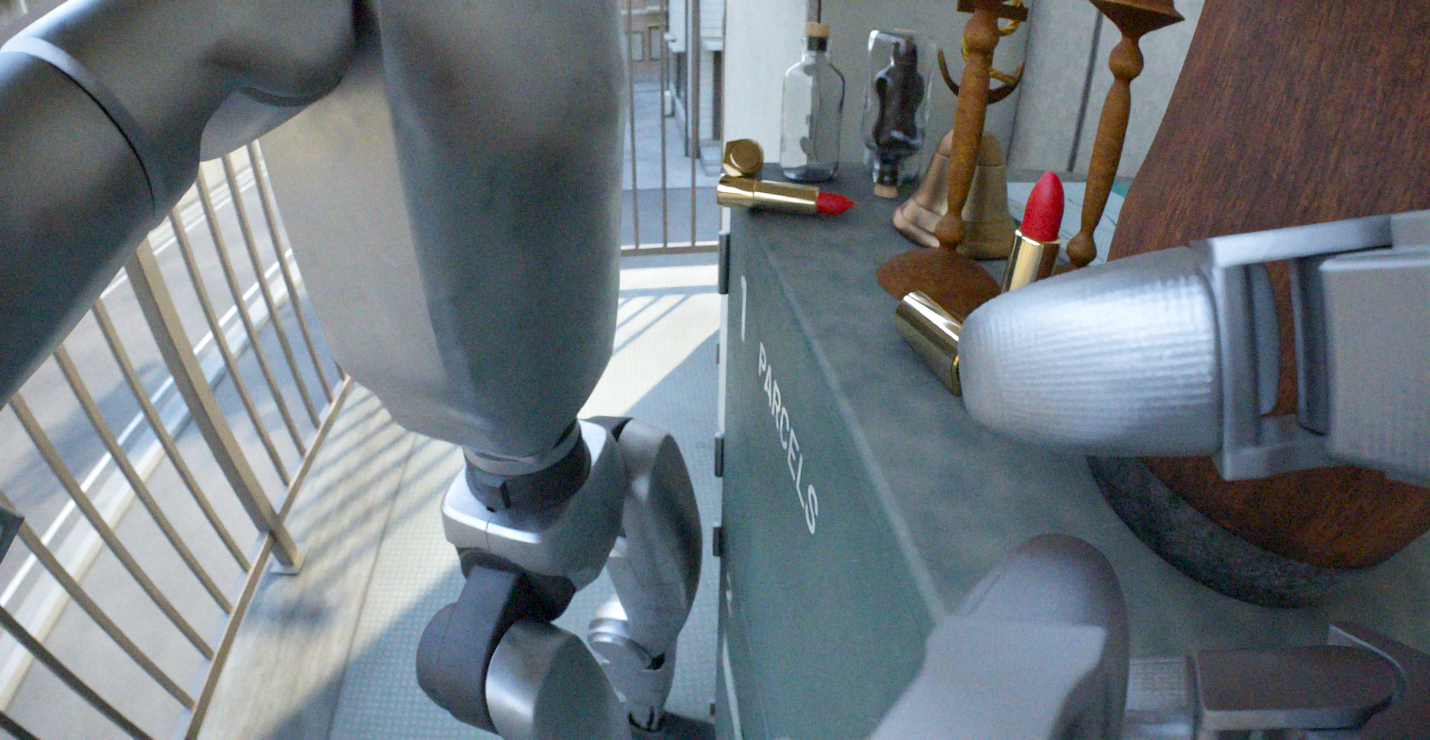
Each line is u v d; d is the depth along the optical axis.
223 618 0.907
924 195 0.310
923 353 0.213
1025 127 0.655
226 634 0.886
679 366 1.888
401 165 0.213
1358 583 0.118
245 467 1.040
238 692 0.893
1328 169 0.079
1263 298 0.057
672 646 0.745
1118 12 0.185
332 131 0.210
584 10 0.271
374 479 1.432
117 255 0.111
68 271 0.094
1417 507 0.080
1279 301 0.091
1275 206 0.090
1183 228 0.114
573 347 0.342
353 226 0.236
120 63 0.100
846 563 0.214
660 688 0.775
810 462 0.260
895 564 0.154
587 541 0.421
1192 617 0.120
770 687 0.378
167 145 0.117
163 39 0.110
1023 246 0.182
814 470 0.254
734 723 0.601
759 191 0.331
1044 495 0.161
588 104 0.280
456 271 0.246
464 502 0.407
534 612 0.416
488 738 0.909
